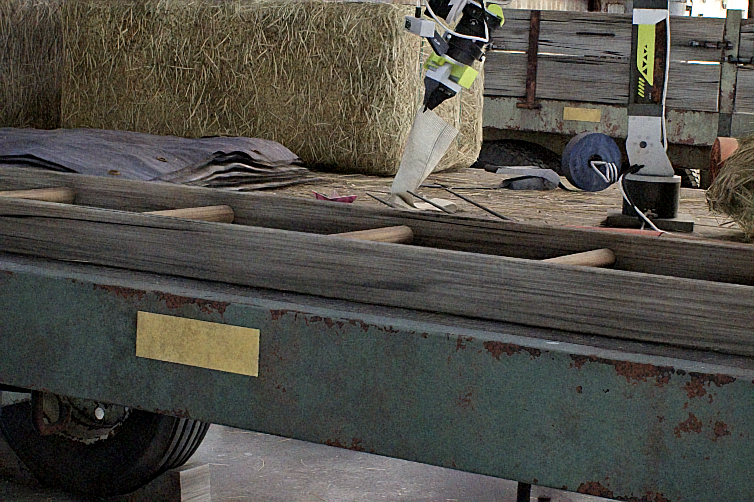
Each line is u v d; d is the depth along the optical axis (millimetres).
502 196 3329
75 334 1940
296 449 5076
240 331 1825
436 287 1826
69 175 2519
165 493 4288
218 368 1843
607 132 6881
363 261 1868
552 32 6964
